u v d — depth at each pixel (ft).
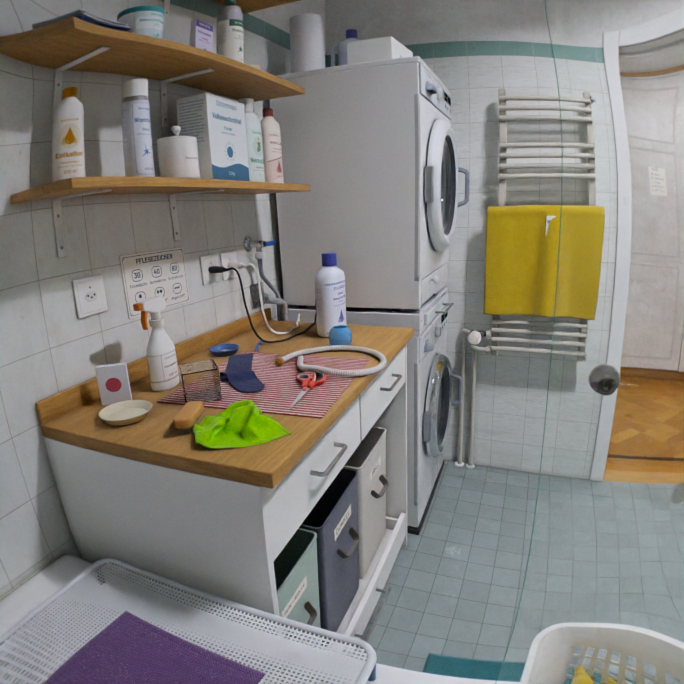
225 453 2.787
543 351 6.945
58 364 3.403
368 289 5.780
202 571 2.998
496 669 4.199
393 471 6.011
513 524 6.571
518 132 6.551
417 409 5.970
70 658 2.189
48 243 3.235
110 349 3.857
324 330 5.153
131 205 3.945
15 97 2.684
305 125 5.524
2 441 2.944
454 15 6.346
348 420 3.867
